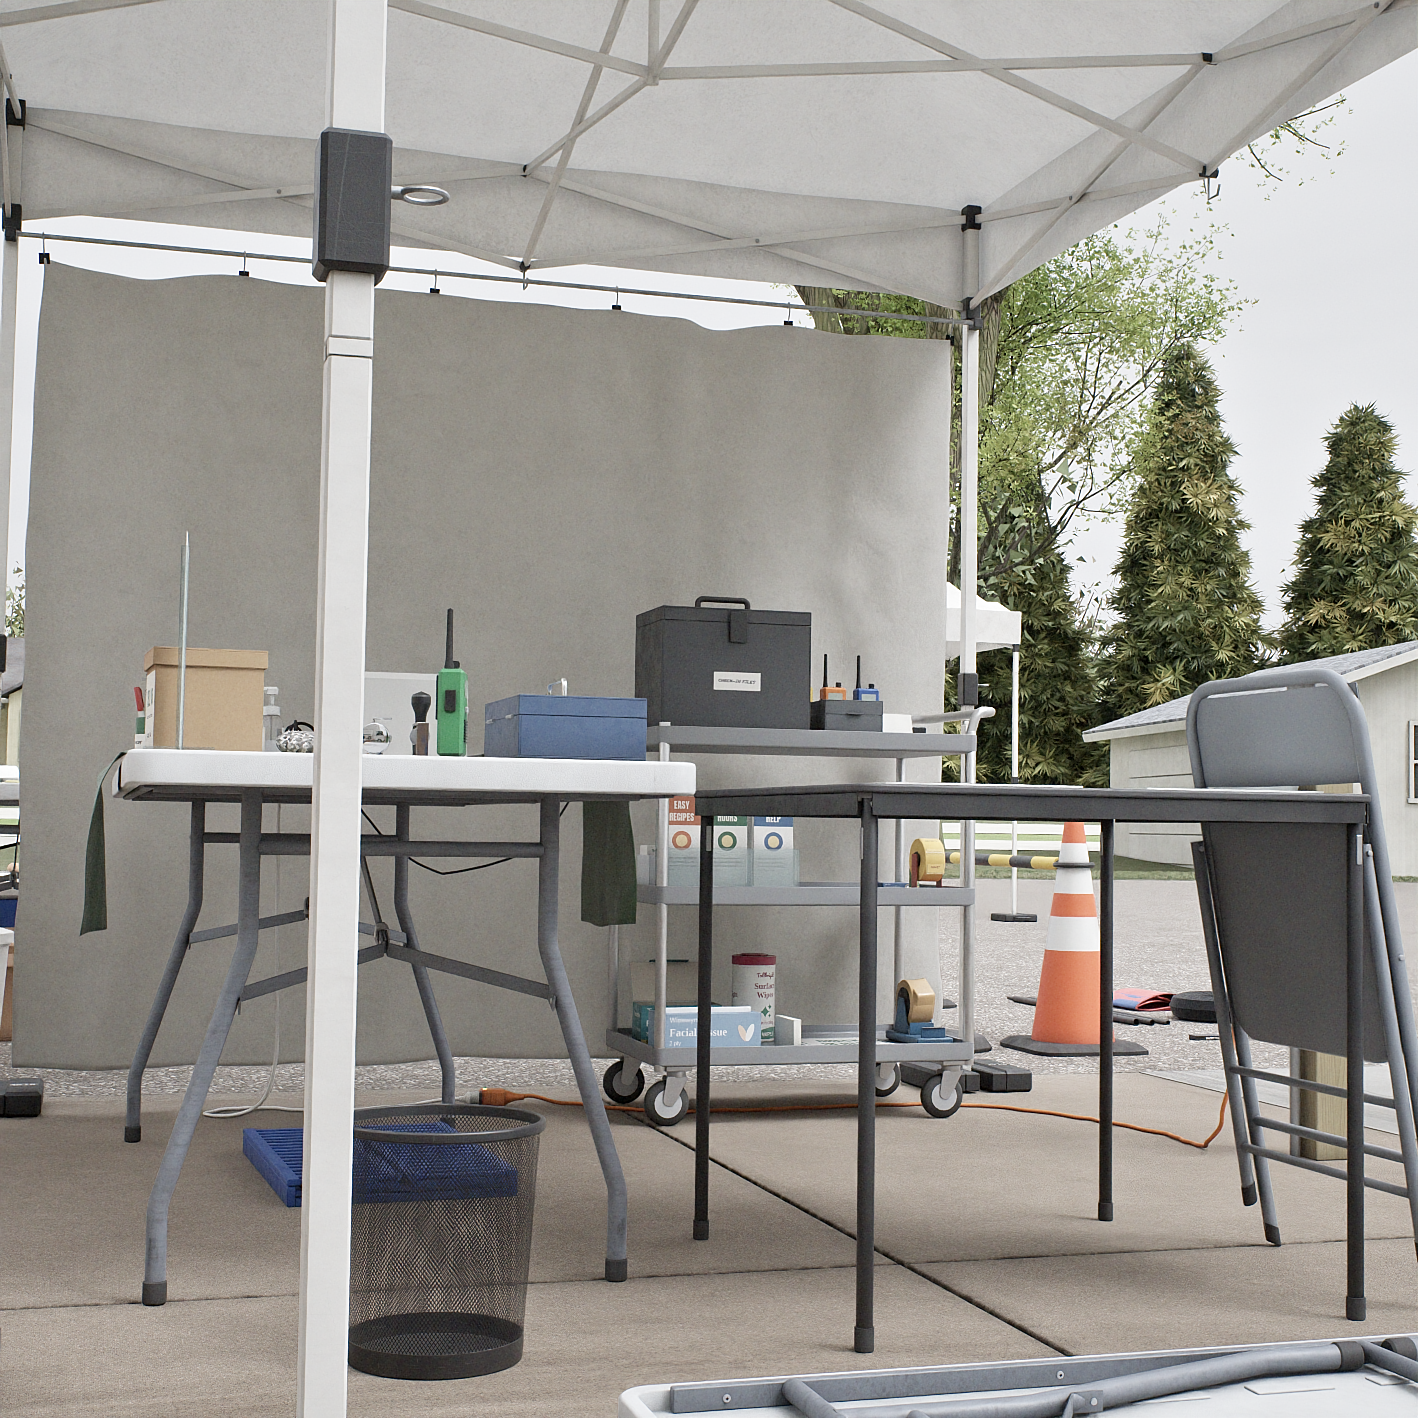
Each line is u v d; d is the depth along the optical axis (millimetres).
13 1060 4489
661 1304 2782
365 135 1201
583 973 4872
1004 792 2617
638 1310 2745
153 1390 2324
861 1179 2552
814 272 5227
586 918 3556
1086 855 6142
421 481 4842
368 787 2666
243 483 4722
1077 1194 3677
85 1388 2327
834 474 5163
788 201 5218
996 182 5184
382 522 4769
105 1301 2749
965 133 5048
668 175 5121
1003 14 4475
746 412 5052
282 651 4721
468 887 4855
